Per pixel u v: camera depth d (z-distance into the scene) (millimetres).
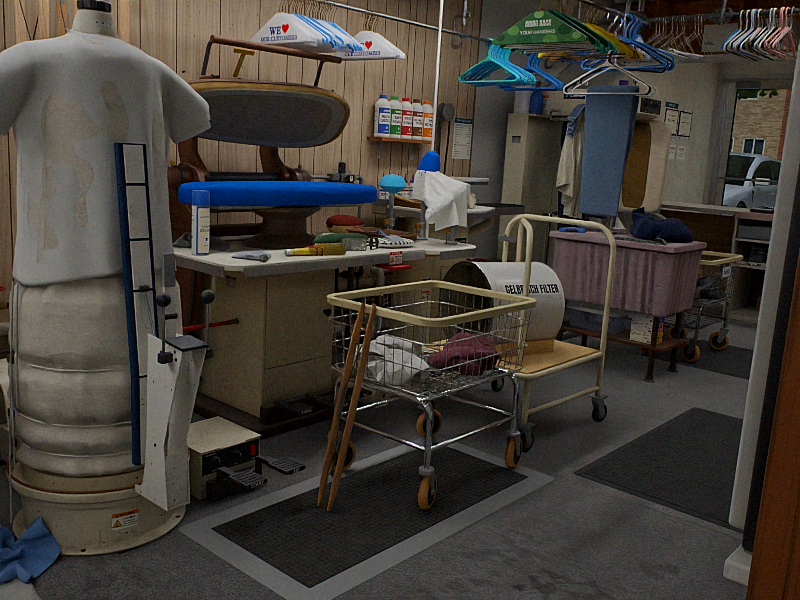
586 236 4430
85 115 2071
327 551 2325
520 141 5260
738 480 631
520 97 5240
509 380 4213
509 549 2412
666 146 5120
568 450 3256
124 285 2144
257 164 3906
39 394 2147
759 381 613
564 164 4971
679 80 7483
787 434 234
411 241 3509
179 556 2261
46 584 2084
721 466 3165
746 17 4241
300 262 2946
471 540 2454
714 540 2549
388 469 2942
